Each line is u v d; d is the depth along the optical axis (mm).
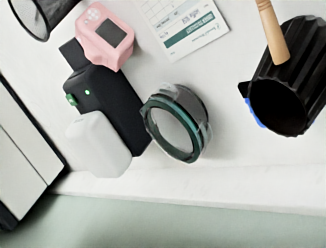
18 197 1267
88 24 720
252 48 585
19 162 1276
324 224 578
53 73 1035
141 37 728
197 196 794
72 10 814
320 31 464
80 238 1051
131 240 884
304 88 442
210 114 735
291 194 631
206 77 683
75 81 818
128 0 691
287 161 681
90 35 714
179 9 625
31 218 1399
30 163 1300
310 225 593
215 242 702
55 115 1191
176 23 647
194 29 628
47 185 1460
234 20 576
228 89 667
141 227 893
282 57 438
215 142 776
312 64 447
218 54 634
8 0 719
